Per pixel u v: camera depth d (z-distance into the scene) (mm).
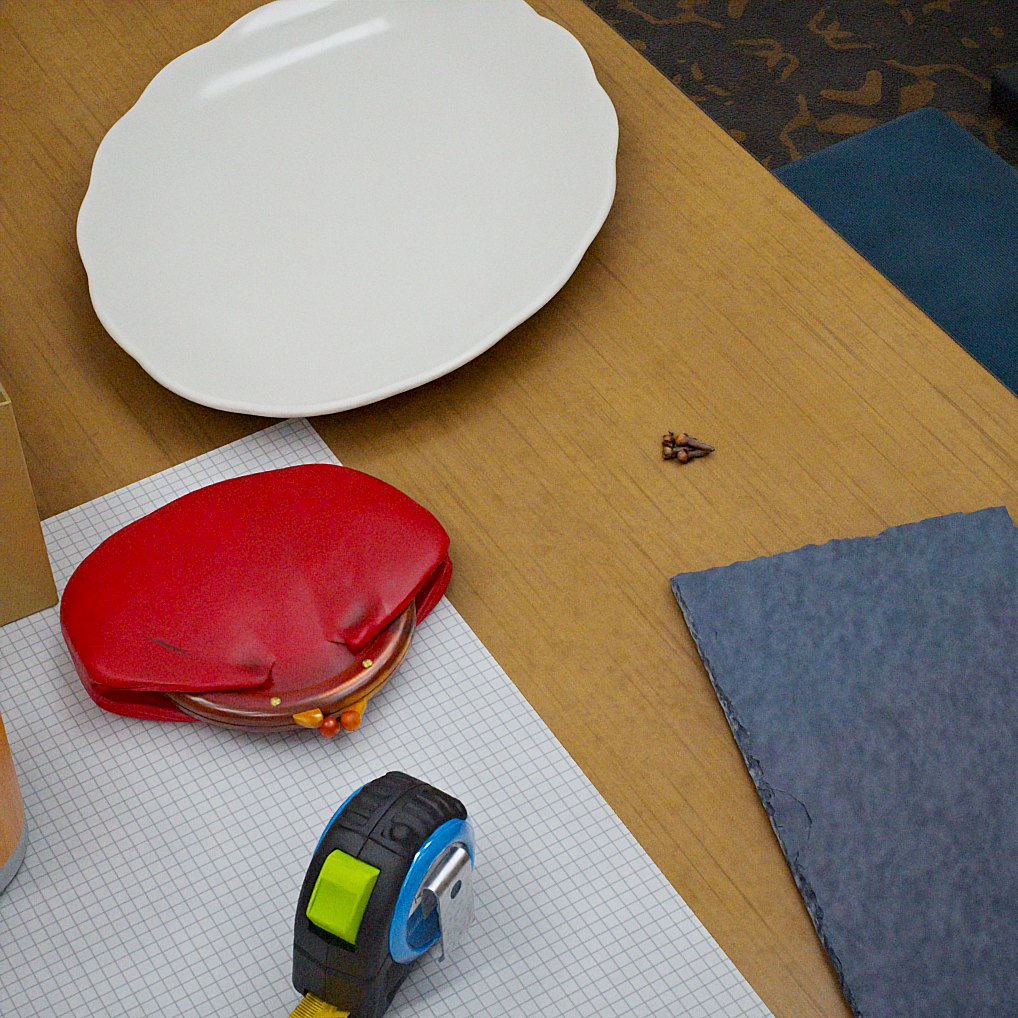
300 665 899
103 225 1077
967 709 890
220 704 889
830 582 935
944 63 2421
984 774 869
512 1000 821
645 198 1111
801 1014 814
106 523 982
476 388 1029
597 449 1001
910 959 818
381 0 1192
